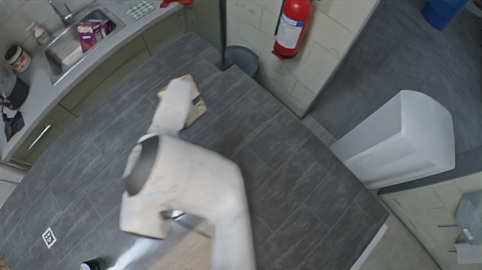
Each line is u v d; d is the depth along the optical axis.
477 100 2.070
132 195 0.262
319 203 0.773
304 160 0.824
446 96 2.029
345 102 1.915
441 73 2.152
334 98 1.924
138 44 1.121
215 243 0.259
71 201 0.749
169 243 0.720
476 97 2.087
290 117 0.878
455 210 0.951
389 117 0.726
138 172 0.238
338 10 0.842
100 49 0.958
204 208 0.276
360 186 0.794
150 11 1.041
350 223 0.749
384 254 1.487
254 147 0.836
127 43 1.014
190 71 0.939
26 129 0.815
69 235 0.704
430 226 1.260
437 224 1.175
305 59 1.276
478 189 0.723
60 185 0.766
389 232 1.545
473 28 2.806
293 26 0.949
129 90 0.908
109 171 0.794
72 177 0.780
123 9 1.059
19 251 0.653
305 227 0.746
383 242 1.520
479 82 2.205
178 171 0.249
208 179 0.269
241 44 1.675
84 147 0.822
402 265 1.445
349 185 0.795
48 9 0.886
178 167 0.250
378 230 0.738
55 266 0.655
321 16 0.942
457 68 2.233
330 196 0.782
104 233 0.718
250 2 1.225
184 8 1.160
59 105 0.957
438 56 2.261
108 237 0.715
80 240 0.702
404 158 0.680
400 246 1.501
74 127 0.850
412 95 0.674
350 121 1.855
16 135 0.804
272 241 0.731
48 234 0.696
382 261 1.468
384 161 0.784
